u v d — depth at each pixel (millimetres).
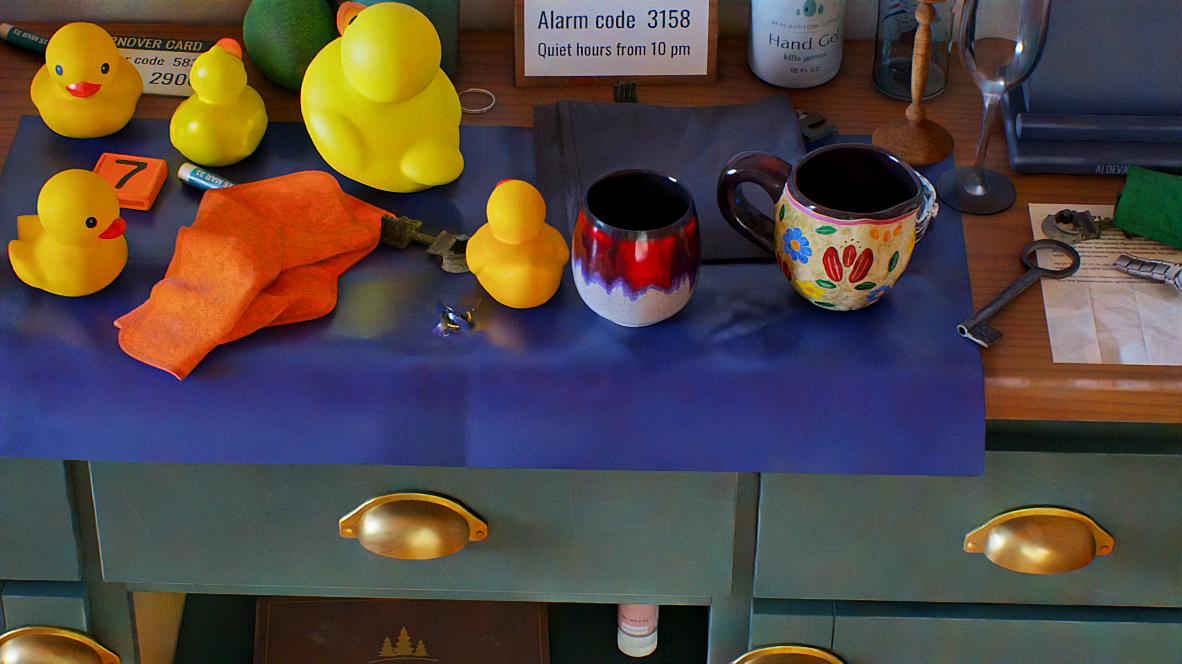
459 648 2416
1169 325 1994
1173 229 2061
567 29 2190
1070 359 1965
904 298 2014
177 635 2455
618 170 1974
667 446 1945
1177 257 2053
